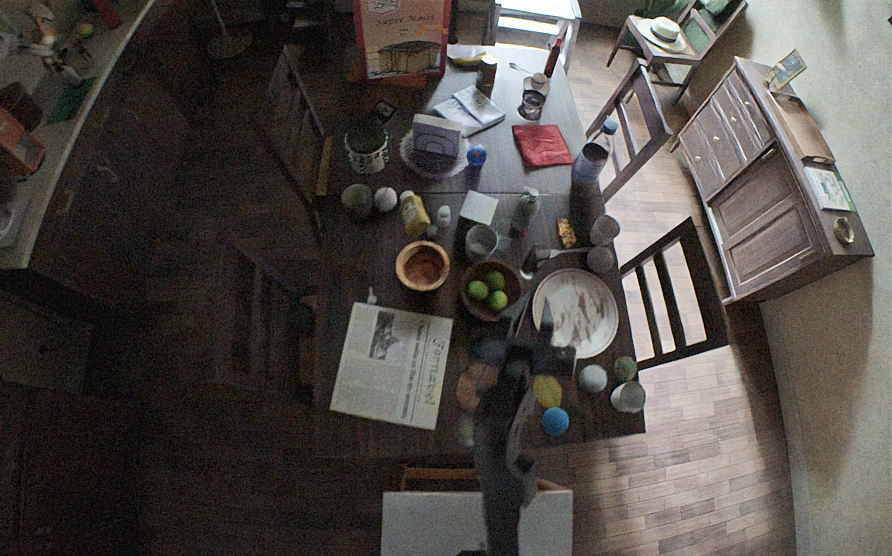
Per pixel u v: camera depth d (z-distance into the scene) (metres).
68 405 1.101
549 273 1.103
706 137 1.899
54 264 1.078
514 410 0.476
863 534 1.083
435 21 1.146
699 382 1.758
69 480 1.040
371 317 1.027
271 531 1.449
